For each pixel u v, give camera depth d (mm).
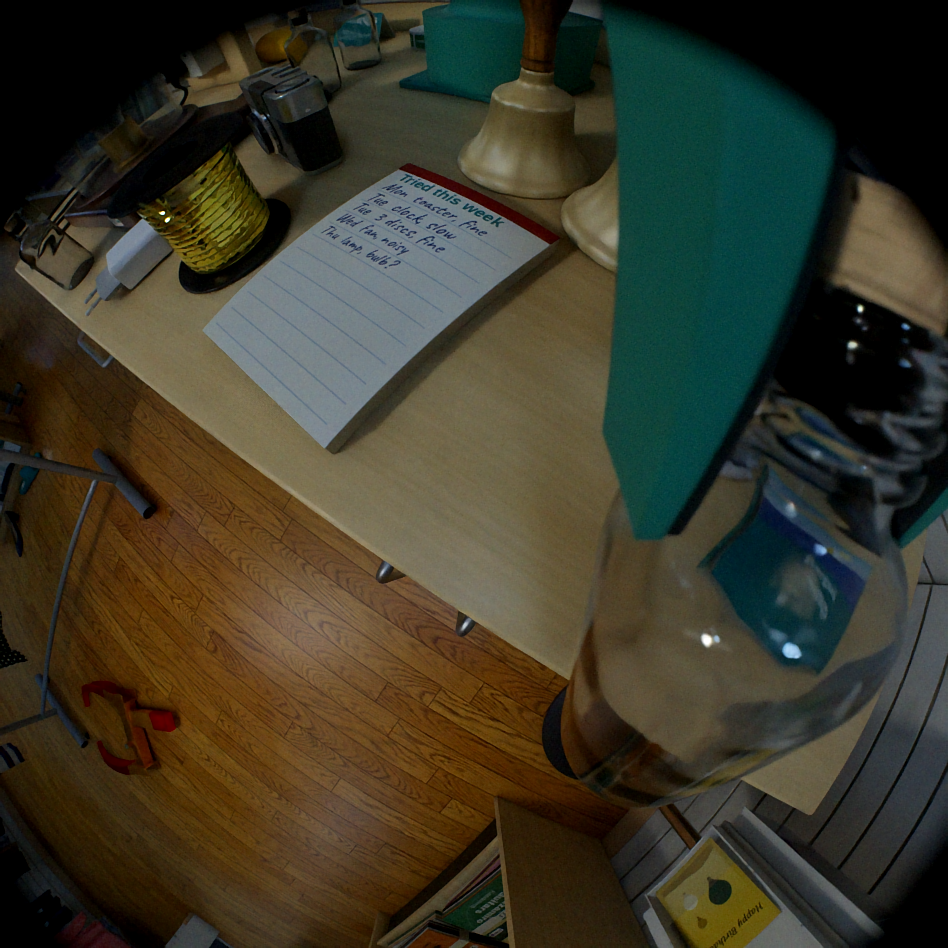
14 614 1024
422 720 999
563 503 144
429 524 145
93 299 150
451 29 83
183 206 91
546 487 144
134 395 1026
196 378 147
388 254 136
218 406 146
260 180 149
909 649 403
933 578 396
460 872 846
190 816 1001
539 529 144
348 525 145
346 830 995
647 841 821
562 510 144
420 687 1000
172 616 1011
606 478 144
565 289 146
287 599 1008
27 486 1015
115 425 1025
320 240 136
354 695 1002
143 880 997
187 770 1003
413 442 145
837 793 409
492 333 145
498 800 967
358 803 997
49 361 1042
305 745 1001
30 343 1051
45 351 1045
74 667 1015
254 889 994
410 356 135
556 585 144
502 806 944
